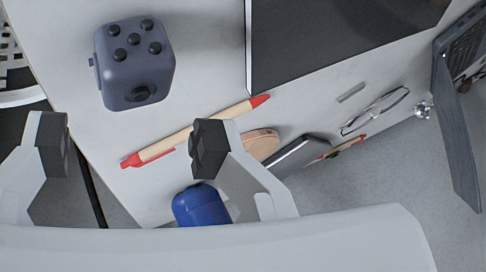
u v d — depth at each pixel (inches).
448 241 24.93
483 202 27.94
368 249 3.34
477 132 33.04
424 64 16.08
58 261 2.07
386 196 26.23
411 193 26.82
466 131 11.77
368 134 26.31
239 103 10.07
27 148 2.96
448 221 26.01
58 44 4.72
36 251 2.03
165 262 2.49
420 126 31.06
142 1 4.96
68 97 6.07
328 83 12.11
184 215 14.57
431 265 3.47
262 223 3.19
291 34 7.33
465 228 25.93
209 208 14.68
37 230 2.19
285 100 11.70
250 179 3.99
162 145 9.73
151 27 4.86
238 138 4.33
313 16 7.01
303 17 6.89
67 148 3.83
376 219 3.71
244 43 7.52
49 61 4.92
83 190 21.90
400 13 8.58
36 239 2.11
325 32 7.89
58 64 5.12
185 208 14.64
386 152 28.50
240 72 8.63
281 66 8.52
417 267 3.37
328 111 15.24
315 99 13.00
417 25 9.91
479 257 24.46
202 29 6.40
